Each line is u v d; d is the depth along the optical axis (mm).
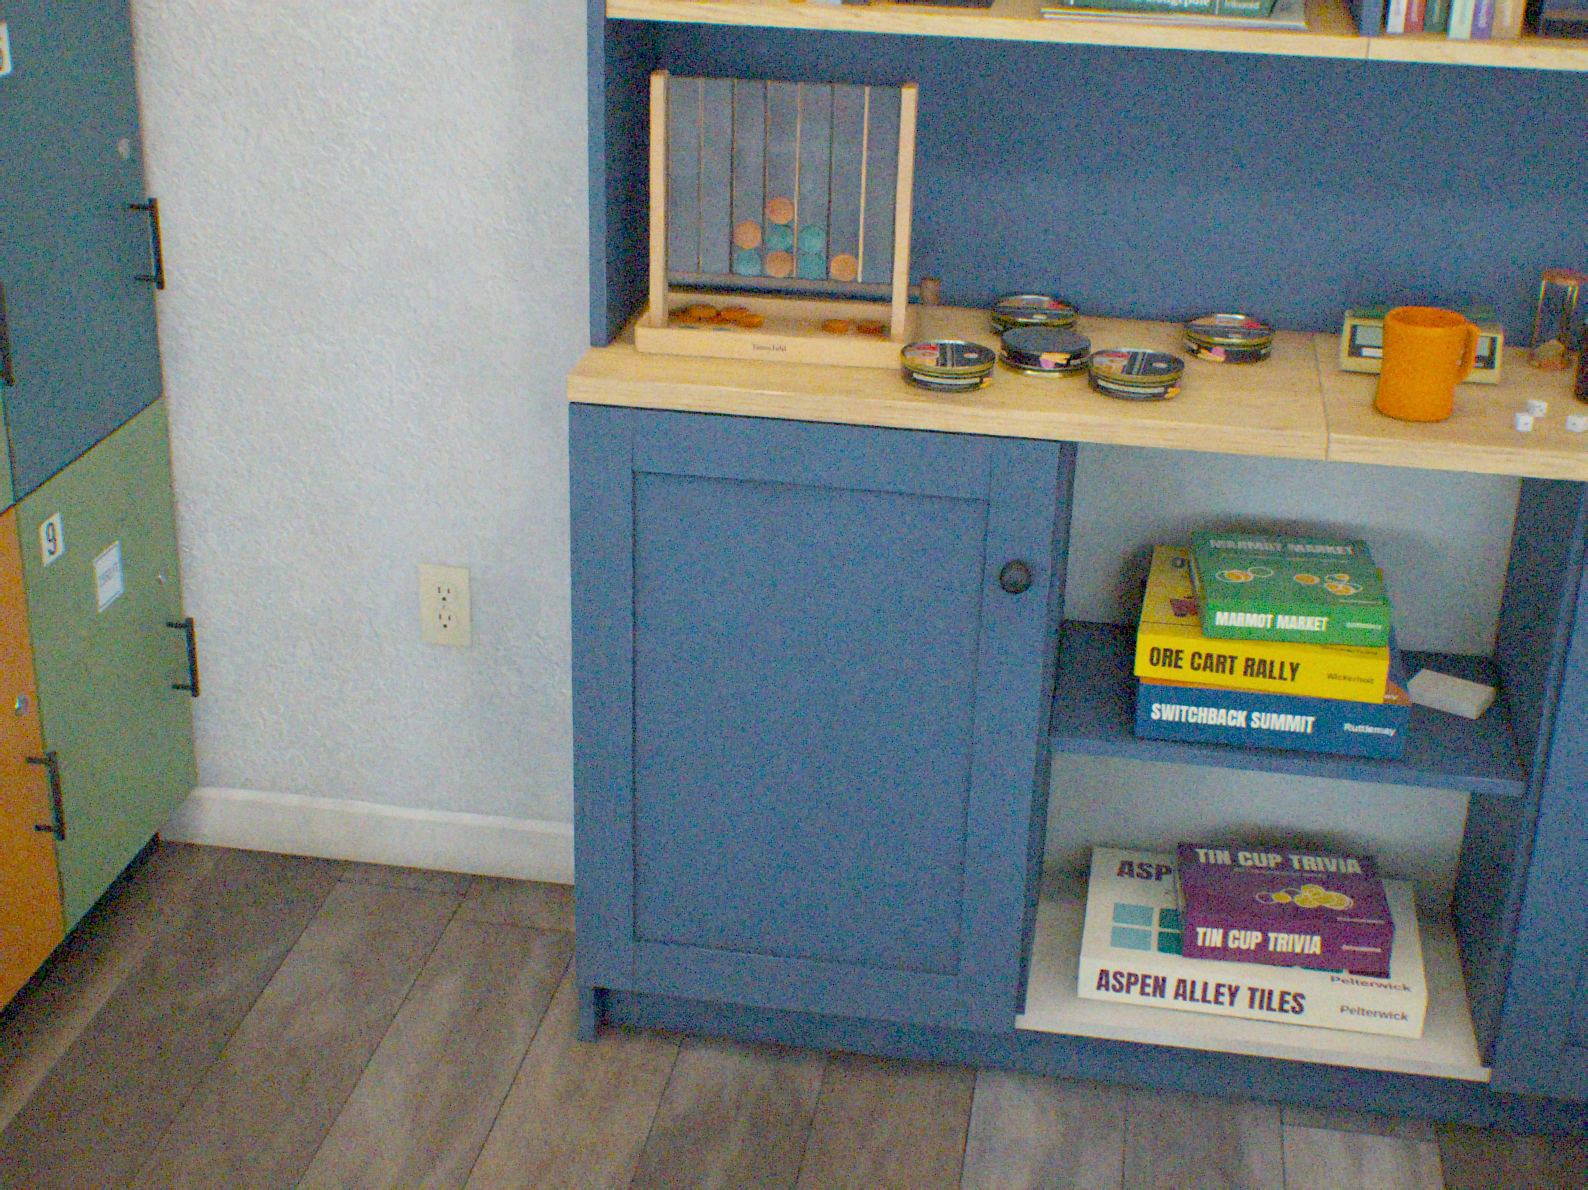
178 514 3002
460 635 2999
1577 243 2549
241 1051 2736
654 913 2674
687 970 2688
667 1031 2799
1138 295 2654
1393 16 2283
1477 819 2755
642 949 2687
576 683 2562
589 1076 2709
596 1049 2760
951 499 2410
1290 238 2599
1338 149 2552
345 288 2838
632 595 2510
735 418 2406
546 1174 2537
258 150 2785
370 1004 2836
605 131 2416
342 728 3090
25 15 2470
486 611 2983
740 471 2429
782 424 2400
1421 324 2378
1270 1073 2682
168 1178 2512
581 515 2479
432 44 2698
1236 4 2301
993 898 2582
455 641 3003
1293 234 2597
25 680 2608
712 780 2591
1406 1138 2641
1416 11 2287
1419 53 2253
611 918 2677
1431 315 2372
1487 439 2303
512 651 3000
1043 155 2608
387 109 2738
